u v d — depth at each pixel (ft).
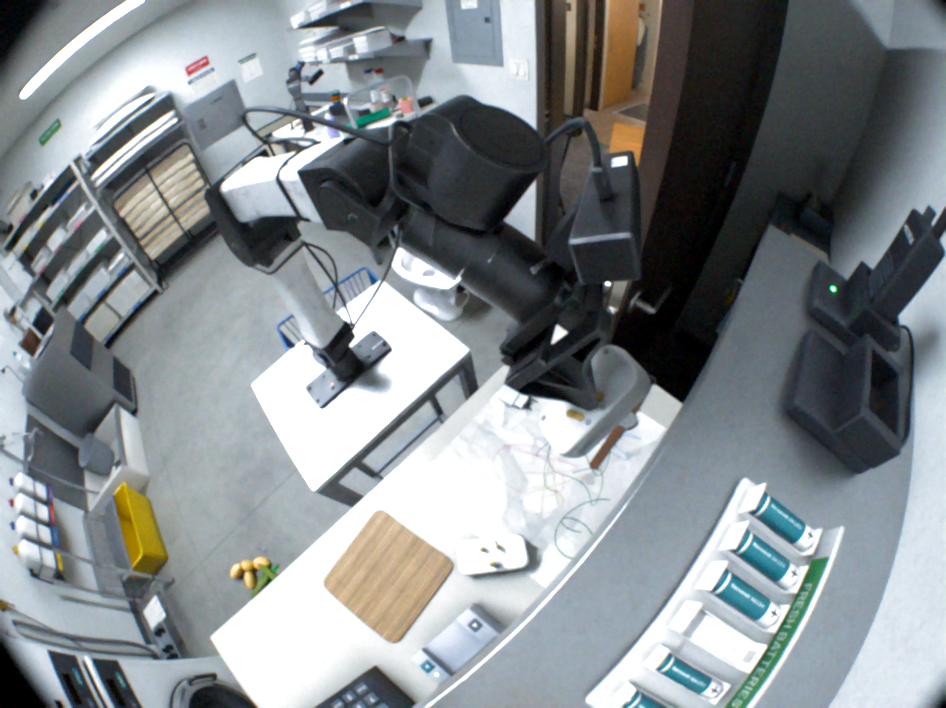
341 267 7.679
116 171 4.886
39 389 2.912
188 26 4.372
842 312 0.678
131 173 6.027
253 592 3.633
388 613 1.488
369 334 2.388
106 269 6.243
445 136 0.518
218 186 0.899
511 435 2.055
